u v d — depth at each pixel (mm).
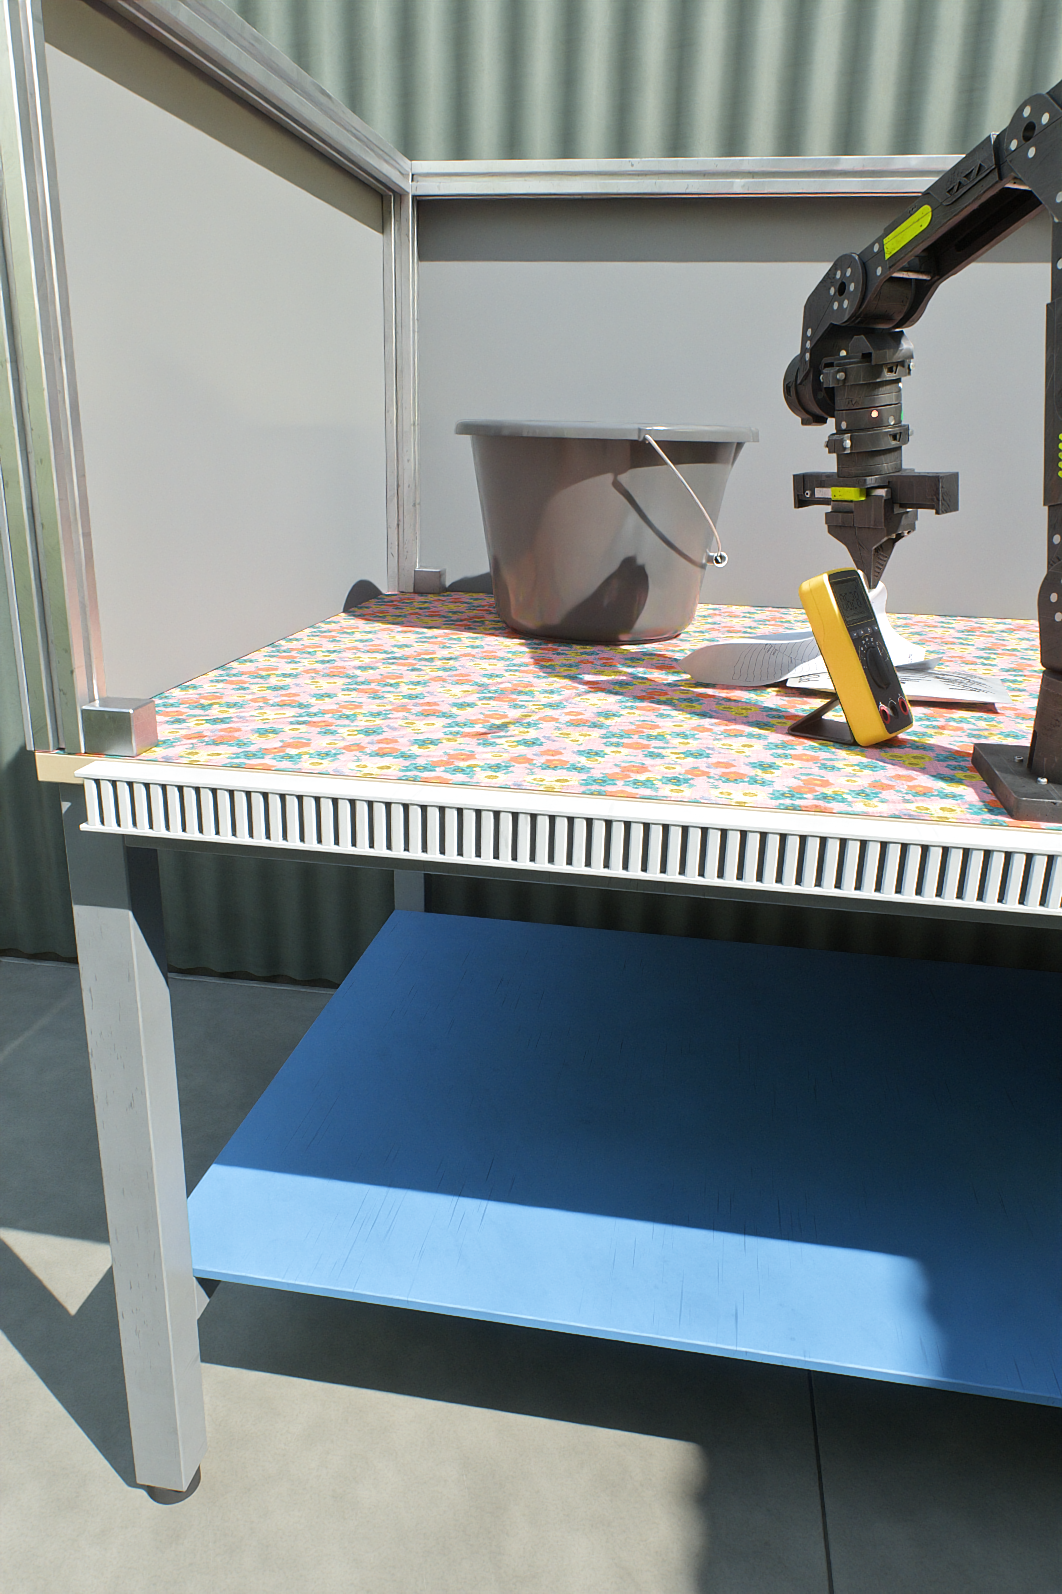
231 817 788
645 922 1901
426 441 1640
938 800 771
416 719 949
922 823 733
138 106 903
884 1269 1055
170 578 1015
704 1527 1059
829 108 1510
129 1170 949
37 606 796
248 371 1143
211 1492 1081
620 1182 1168
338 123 1251
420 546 1688
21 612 797
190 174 994
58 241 746
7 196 711
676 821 729
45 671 811
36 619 798
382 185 1464
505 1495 1085
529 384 1591
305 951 2023
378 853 773
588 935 1740
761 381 1538
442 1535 1045
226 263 1076
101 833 853
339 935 2000
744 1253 1071
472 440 1298
